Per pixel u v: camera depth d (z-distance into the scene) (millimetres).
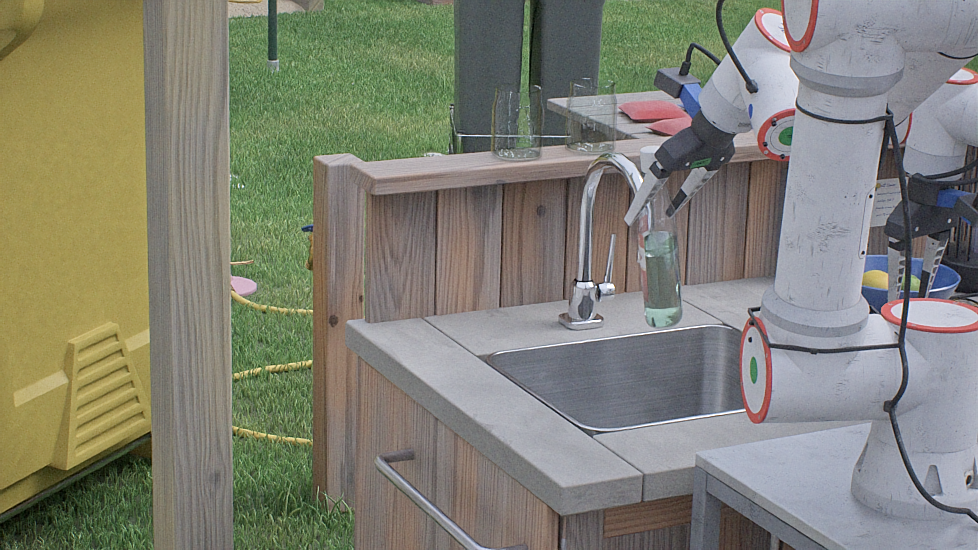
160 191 2717
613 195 3086
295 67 9526
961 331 2216
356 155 7867
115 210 4427
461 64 7298
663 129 4903
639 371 2964
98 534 4468
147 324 4614
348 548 4423
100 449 4424
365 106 8721
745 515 2355
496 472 2575
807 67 2079
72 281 4326
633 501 2454
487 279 3031
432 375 2761
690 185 2701
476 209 2992
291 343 5692
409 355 2837
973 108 2666
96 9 4245
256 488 4686
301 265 6463
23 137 4095
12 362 4183
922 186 2747
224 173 2724
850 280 2178
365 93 8908
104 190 4378
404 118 8530
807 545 2250
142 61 4427
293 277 6346
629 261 3130
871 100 2089
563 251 3075
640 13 11243
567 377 2914
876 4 2028
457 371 2779
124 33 4349
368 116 8499
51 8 4108
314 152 7910
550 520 2465
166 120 2669
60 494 4635
